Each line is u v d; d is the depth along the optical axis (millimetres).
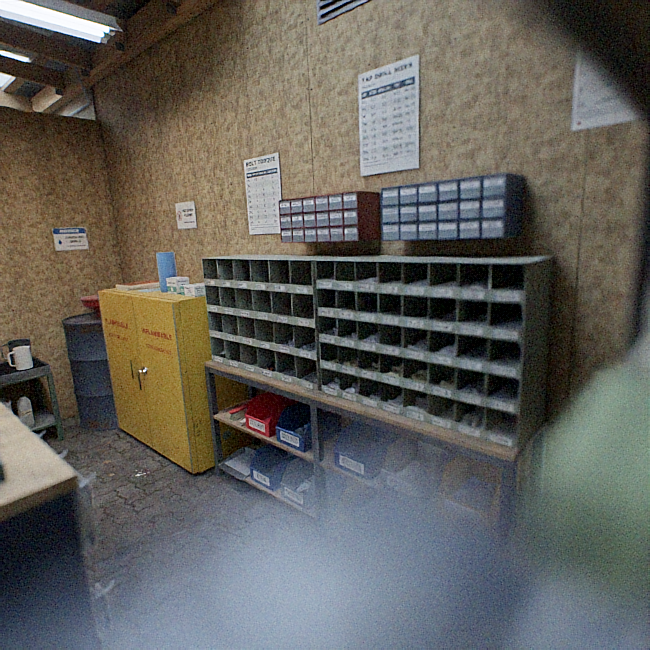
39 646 1059
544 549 82
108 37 2307
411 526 76
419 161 1796
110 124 3565
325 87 2047
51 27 2178
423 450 2005
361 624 58
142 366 2899
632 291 567
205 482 2665
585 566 197
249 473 2543
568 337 1539
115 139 3554
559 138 1445
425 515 79
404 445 1935
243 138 2501
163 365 2687
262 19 2234
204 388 2676
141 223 3521
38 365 3222
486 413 1492
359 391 1862
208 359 2675
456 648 54
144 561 2035
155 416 2907
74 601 1109
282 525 78
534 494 83
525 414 1458
